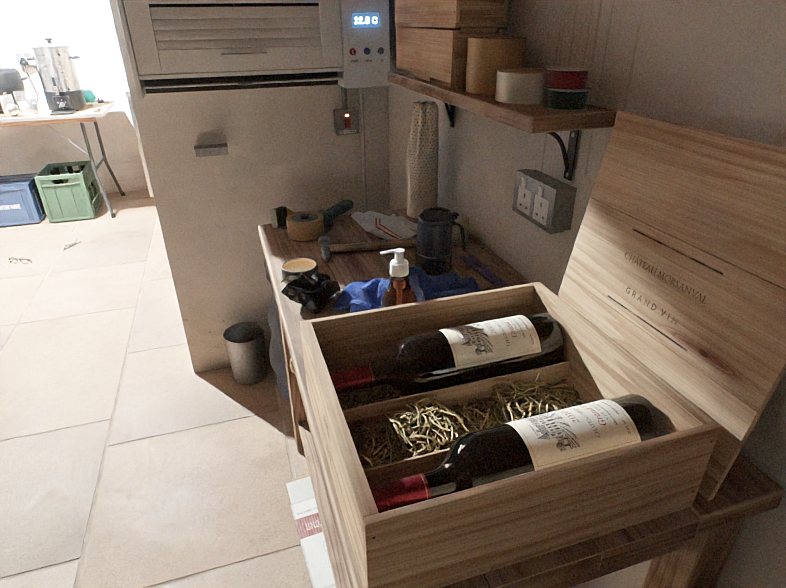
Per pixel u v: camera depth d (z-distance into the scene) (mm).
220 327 2164
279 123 1882
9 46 3841
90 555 1477
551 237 1080
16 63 3897
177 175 1855
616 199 794
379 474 634
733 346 617
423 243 1169
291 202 2023
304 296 1041
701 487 653
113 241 3522
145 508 1616
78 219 3876
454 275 1195
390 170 2072
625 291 774
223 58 1495
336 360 827
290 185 1992
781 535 683
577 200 981
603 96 873
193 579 1412
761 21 608
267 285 2145
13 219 3772
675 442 566
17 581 1412
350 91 1907
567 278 896
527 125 813
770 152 581
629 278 767
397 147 1945
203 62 1508
